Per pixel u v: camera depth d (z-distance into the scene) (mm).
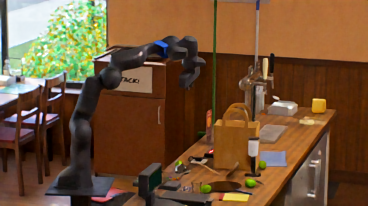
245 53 9064
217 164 6144
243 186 5819
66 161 9436
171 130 9001
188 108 9319
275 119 7343
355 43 8764
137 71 8810
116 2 9321
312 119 7354
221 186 5787
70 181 5908
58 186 5917
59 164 9479
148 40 9304
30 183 8914
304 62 8903
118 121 8929
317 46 8865
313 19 8828
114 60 5819
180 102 9192
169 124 8934
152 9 9234
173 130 9056
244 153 6098
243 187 5801
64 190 5875
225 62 9131
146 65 8750
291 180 6247
